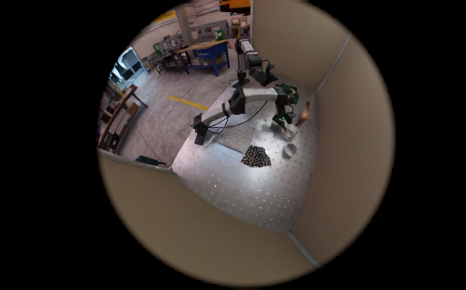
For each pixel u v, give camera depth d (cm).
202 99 175.0
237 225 33.9
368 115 18.1
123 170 15.3
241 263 11.3
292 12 26.3
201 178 50.8
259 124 65.8
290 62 74.4
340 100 41.4
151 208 14.7
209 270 6.4
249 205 44.9
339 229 12.8
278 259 14.2
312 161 54.3
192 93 186.2
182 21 93.3
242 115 69.0
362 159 18.4
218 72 222.0
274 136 62.0
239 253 15.5
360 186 14.9
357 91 24.8
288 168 53.2
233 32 499.3
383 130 10.1
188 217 23.3
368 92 17.0
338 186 26.1
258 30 54.5
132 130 150.5
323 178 39.1
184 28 116.9
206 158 56.0
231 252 15.1
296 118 68.4
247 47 37.5
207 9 278.7
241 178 51.4
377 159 11.2
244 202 45.6
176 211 22.2
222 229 26.3
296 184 48.9
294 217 40.9
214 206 44.1
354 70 24.4
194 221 23.1
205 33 140.8
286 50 64.2
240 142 58.6
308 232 25.0
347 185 21.4
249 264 11.3
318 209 29.9
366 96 18.6
